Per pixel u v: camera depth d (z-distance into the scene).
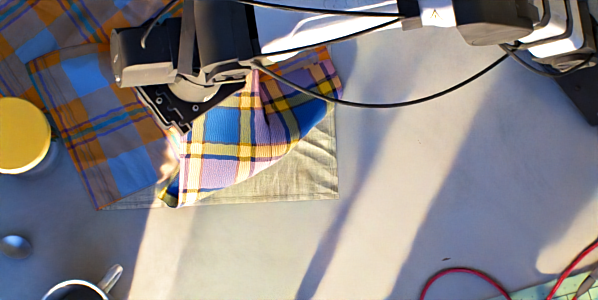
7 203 1.706
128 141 1.712
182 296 1.692
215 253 1.698
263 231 1.701
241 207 1.705
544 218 1.703
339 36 1.352
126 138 1.712
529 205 1.705
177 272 1.695
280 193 1.706
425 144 1.714
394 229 1.701
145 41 1.376
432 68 1.726
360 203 1.705
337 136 1.716
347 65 1.727
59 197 1.707
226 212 1.704
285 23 1.325
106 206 1.704
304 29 1.323
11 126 1.593
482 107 1.720
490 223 1.702
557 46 1.557
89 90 1.713
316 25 1.321
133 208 1.704
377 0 1.308
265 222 1.703
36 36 1.729
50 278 1.695
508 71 1.725
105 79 1.693
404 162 1.712
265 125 1.671
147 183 1.706
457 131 1.716
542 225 1.702
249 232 1.701
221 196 1.706
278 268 1.696
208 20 1.343
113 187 1.705
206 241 1.700
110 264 1.697
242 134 1.662
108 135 1.713
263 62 1.370
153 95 1.499
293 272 1.695
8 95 1.718
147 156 1.709
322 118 1.707
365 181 1.709
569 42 1.549
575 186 1.708
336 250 1.698
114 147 1.711
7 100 1.596
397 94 1.722
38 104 1.718
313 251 1.698
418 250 1.698
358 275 1.695
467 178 1.709
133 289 1.693
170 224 1.703
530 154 1.712
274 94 1.706
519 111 1.719
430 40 1.730
